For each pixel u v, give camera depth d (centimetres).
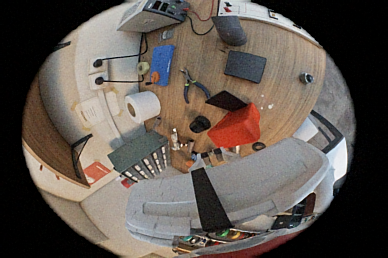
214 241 29.9
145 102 34.0
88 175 34.3
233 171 7.0
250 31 6.6
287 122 15.5
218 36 11.8
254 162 6.8
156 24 10.6
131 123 52.8
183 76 25.4
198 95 26.9
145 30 14.2
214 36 12.2
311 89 7.0
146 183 8.7
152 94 36.8
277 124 17.6
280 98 14.1
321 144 39.5
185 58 20.9
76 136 24.8
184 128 39.4
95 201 31.9
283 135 17.6
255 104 19.0
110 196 43.1
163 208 5.2
